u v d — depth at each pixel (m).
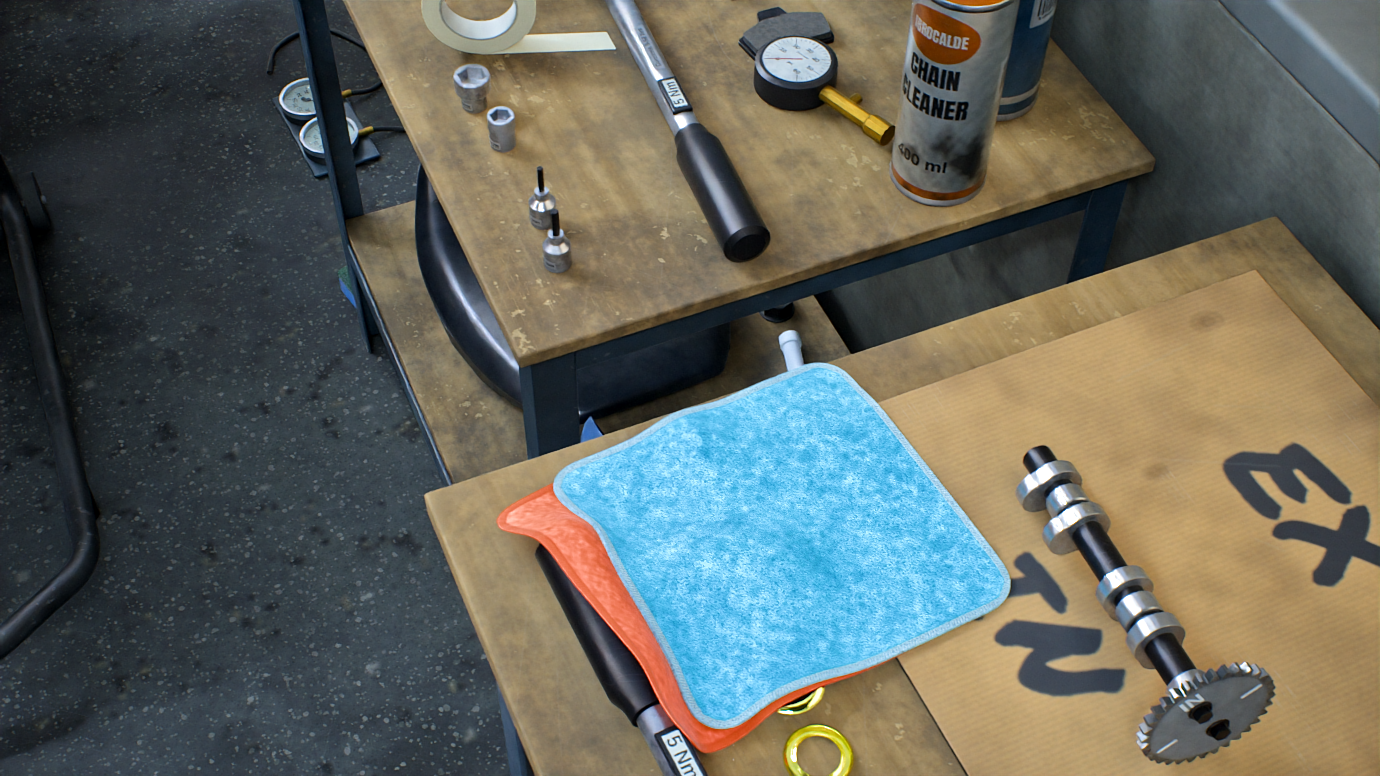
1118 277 1.065
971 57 1.061
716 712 0.865
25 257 2.079
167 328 2.094
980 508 0.950
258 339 2.084
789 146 1.196
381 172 2.268
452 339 1.791
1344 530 0.942
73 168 2.269
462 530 0.943
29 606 1.735
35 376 2.046
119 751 1.738
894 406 0.995
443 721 1.762
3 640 1.709
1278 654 0.893
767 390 1.002
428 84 1.234
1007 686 0.880
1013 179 1.176
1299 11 1.072
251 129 2.318
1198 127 1.204
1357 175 1.063
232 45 2.427
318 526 1.913
